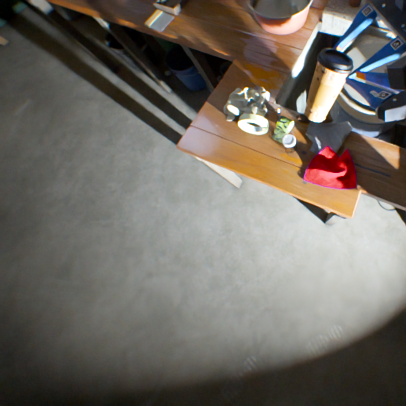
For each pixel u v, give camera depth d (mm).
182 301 1309
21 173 1592
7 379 1182
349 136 892
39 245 1420
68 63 1952
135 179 1575
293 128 906
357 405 1143
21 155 1641
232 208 1501
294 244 1420
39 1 1357
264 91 932
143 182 1567
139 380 1180
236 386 1171
